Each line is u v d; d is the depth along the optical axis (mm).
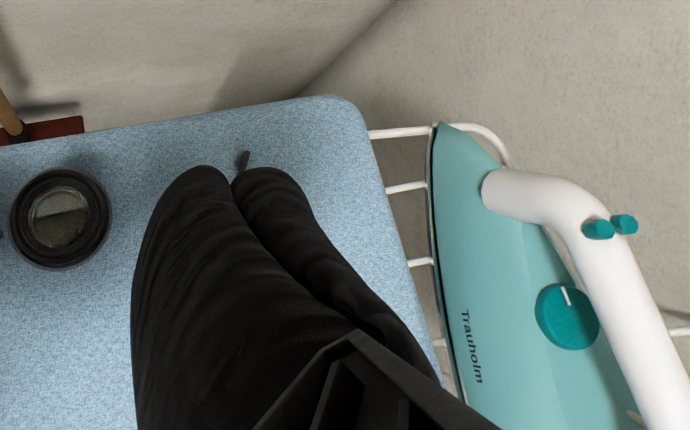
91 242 346
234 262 171
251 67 997
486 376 410
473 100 700
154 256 255
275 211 230
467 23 690
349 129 477
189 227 224
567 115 571
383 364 80
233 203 240
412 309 438
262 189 271
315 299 142
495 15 644
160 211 286
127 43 774
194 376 167
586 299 393
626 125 513
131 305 299
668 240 493
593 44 532
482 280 419
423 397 60
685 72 458
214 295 169
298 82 1164
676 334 466
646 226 510
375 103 932
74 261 347
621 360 339
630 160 514
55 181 356
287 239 193
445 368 857
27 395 385
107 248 420
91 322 403
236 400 142
